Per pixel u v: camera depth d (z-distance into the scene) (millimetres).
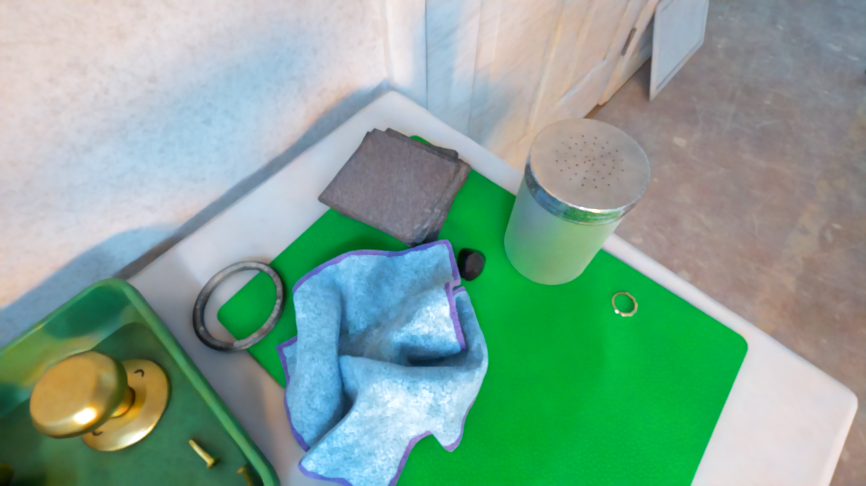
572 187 263
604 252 378
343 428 262
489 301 356
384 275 358
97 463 298
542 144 281
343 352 331
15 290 332
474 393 300
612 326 344
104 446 299
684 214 1286
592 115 1507
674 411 310
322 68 436
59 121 286
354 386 298
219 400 284
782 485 290
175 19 303
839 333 1094
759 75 1602
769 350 336
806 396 319
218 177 418
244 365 335
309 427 284
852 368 1049
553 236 293
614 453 297
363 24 442
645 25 1298
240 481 292
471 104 752
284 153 467
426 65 574
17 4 237
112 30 278
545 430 305
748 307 1132
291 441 307
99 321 342
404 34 476
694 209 1295
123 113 314
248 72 373
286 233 397
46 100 274
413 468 293
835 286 1161
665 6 1348
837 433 306
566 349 334
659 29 1375
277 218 406
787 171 1366
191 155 380
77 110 291
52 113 281
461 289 349
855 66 1622
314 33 402
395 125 467
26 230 312
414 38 499
